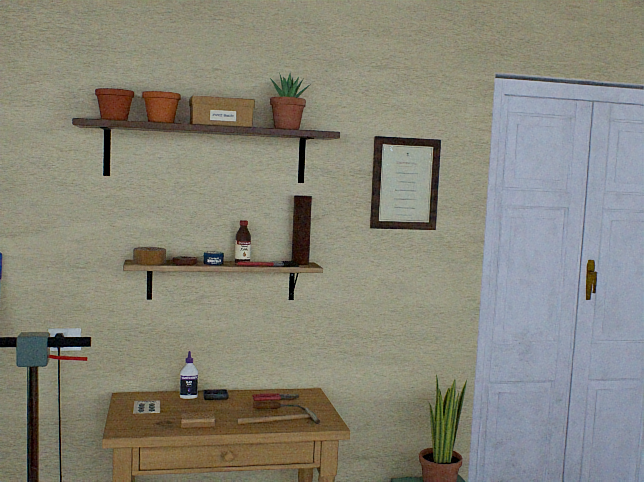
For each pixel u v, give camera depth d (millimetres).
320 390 2881
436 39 2878
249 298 2833
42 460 2734
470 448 3108
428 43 2873
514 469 3281
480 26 2910
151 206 2717
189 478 2861
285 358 2890
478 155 2968
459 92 2922
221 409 2608
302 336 2895
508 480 3281
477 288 3031
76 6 2586
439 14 2869
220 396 2711
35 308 2669
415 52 2866
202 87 2709
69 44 2595
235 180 2772
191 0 2666
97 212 2679
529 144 3123
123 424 2416
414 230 2945
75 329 2698
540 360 3245
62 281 2679
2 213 2609
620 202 3244
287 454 2458
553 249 3201
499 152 3029
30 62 2574
